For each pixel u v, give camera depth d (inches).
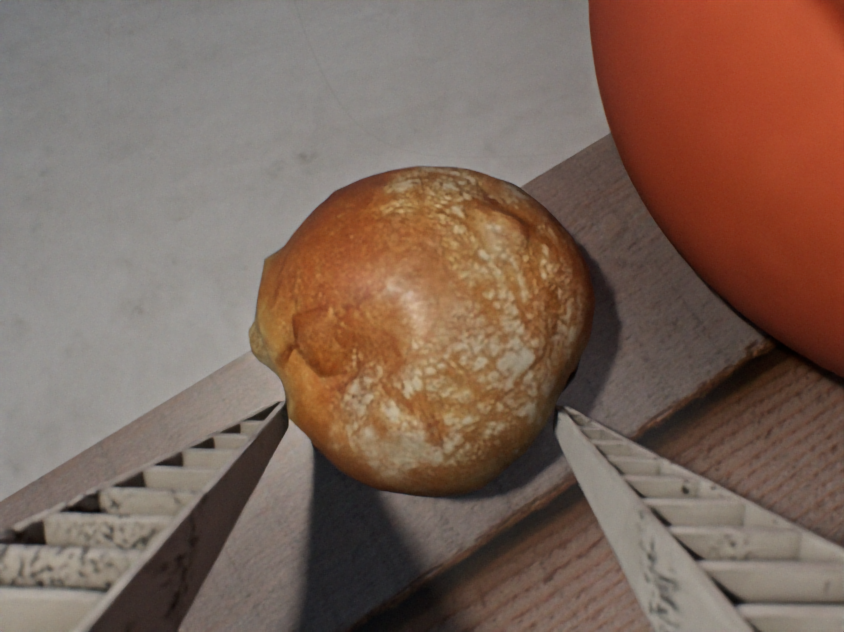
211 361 7.64
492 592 6.82
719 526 3.64
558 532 6.95
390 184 6.02
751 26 3.87
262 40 8.79
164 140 8.45
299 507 7.13
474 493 7.09
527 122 8.30
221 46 8.80
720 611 2.80
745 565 3.19
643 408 7.26
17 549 3.25
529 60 8.54
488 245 5.39
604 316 7.55
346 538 7.02
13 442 7.49
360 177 8.19
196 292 7.88
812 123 3.78
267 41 8.79
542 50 8.57
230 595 6.92
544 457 7.16
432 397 5.13
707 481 4.34
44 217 8.23
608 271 7.69
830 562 3.22
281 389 7.48
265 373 7.54
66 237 8.14
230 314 7.79
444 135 8.30
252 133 8.42
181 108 8.57
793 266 4.64
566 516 6.99
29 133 8.57
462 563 6.91
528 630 6.71
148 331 7.77
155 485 4.45
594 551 6.88
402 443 5.29
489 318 5.17
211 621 6.85
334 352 5.54
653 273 7.66
